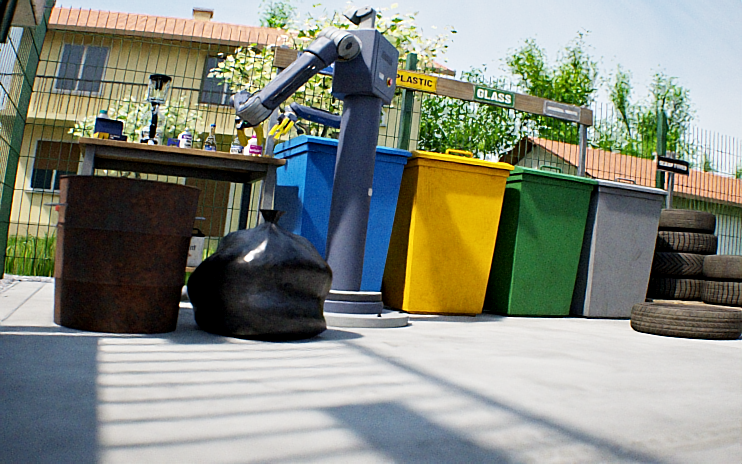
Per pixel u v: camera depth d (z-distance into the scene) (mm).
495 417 1075
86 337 1553
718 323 2575
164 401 1005
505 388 1345
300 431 909
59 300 1695
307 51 2346
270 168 2829
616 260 3480
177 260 1790
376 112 2556
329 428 938
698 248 3752
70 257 1669
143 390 1064
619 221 3473
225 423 914
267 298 1778
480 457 835
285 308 1793
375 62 2474
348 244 2505
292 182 2957
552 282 3345
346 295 2414
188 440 810
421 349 1874
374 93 2502
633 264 3522
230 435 855
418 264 3031
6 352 1237
